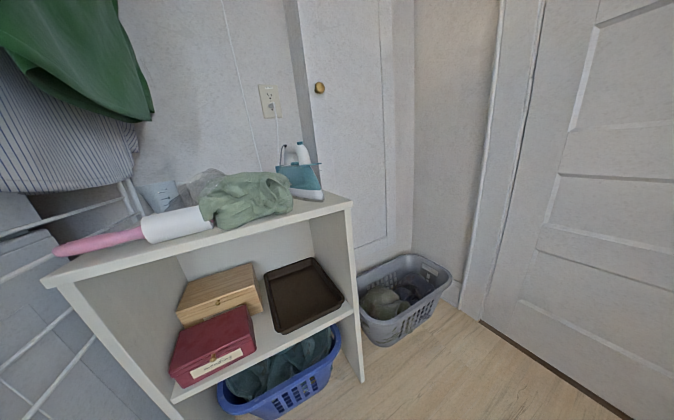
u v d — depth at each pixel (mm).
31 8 168
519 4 511
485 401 606
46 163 229
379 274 1044
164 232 299
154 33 457
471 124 741
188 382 383
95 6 293
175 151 546
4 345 215
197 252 612
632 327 477
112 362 355
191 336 437
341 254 544
